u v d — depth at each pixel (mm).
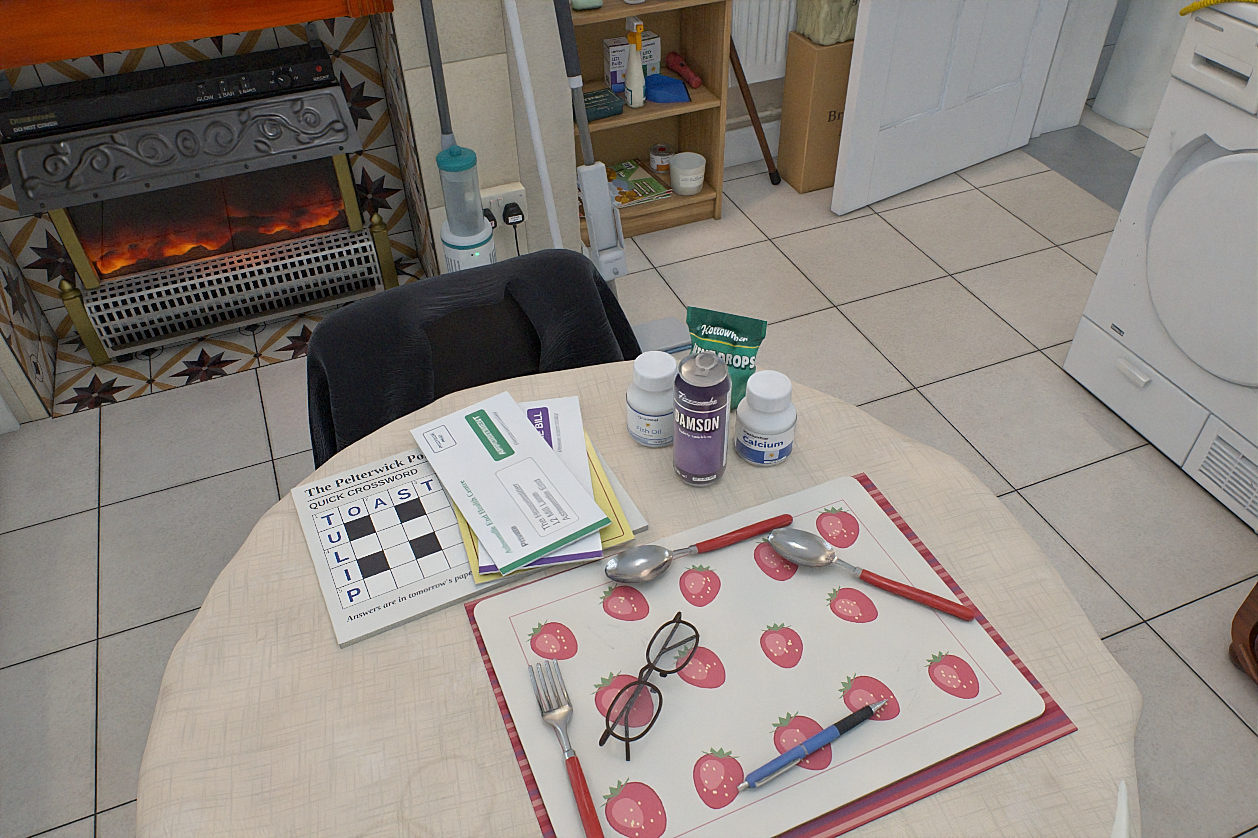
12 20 1667
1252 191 1642
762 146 2833
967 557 851
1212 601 1745
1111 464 2008
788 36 2708
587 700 746
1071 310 2412
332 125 2153
